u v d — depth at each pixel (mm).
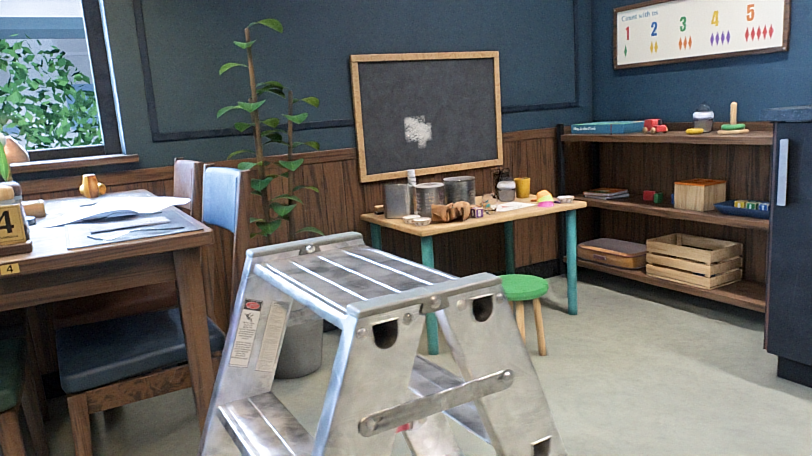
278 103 2668
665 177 3167
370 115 2866
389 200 2693
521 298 2301
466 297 770
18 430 1361
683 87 3004
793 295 2004
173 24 2429
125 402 1474
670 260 2906
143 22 2379
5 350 1587
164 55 2429
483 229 3271
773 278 2053
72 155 2458
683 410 1985
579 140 3248
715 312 2817
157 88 2433
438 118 3040
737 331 2585
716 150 2902
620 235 3481
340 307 777
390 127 2923
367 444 728
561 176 3405
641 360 2373
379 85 2867
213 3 2489
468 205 2547
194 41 2474
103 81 2475
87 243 1313
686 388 2128
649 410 2000
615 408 2028
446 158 3092
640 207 2973
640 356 2409
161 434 2065
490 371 806
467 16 3053
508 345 815
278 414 993
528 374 839
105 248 1296
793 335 2024
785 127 1945
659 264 3068
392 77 2893
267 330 1065
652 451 1773
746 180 2798
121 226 1464
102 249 1293
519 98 3270
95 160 2338
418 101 2974
